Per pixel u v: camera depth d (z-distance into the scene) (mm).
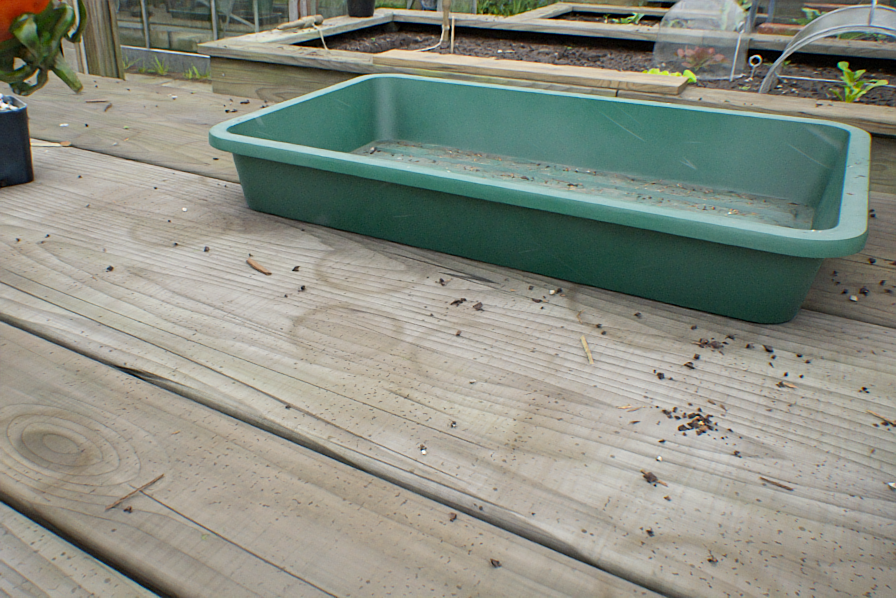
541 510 263
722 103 1554
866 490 271
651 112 564
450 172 420
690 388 329
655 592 238
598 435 300
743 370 342
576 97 589
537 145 614
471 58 1904
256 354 356
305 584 235
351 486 275
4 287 421
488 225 430
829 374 338
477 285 420
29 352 359
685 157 560
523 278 427
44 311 395
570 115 595
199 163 623
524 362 349
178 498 270
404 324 381
